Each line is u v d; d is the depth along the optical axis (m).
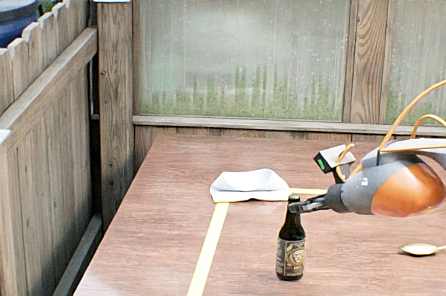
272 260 2.410
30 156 2.640
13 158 2.482
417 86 3.311
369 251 2.464
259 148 3.163
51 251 2.934
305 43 3.280
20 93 2.506
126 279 2.303
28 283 2.681
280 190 2.823
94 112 3.419
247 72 3.335
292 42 3.282
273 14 3.248
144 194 2.790
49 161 2.853
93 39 3.144
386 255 2.443
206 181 2.891
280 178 2.810
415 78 3.301
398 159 1.941
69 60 2.833
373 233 2.566
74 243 3.240
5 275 1.949
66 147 3.053
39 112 2.536
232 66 3.330
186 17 3.273
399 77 3.303
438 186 1.929
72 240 3.207
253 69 3.329
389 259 2.422
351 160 2.103
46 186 2.835
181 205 2.721
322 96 3.350
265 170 2.846
